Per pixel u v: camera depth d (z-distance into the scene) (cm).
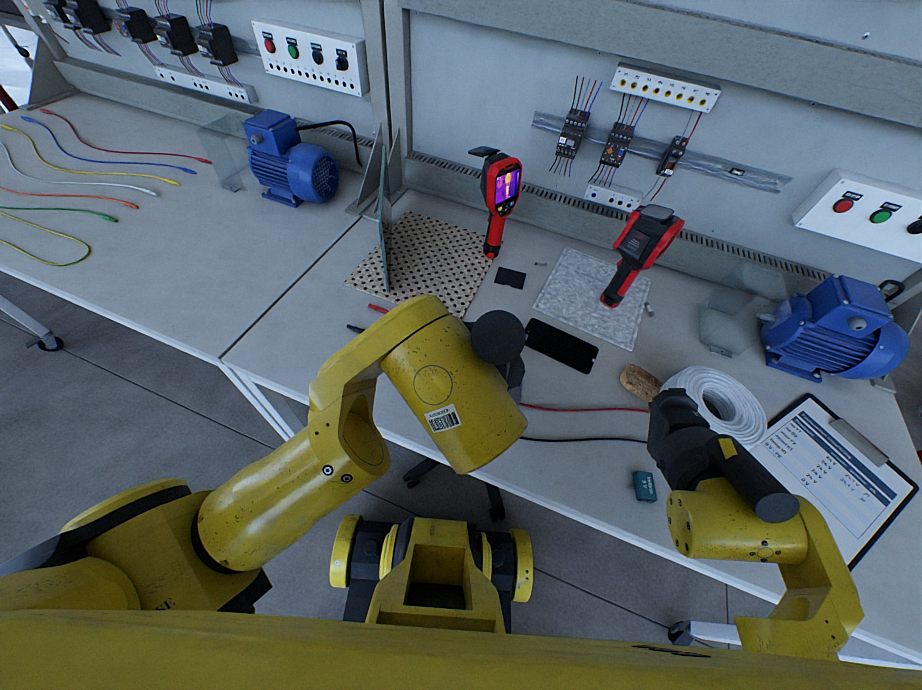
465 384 22.3
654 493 56.1
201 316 70.8
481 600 42.1
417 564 55.0
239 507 23.9
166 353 150.0
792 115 63.6
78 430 128.2
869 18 52.1
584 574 115.7
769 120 65.3
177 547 23.8
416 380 22.5
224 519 24.0
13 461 120.1
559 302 81.1
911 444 67.5
